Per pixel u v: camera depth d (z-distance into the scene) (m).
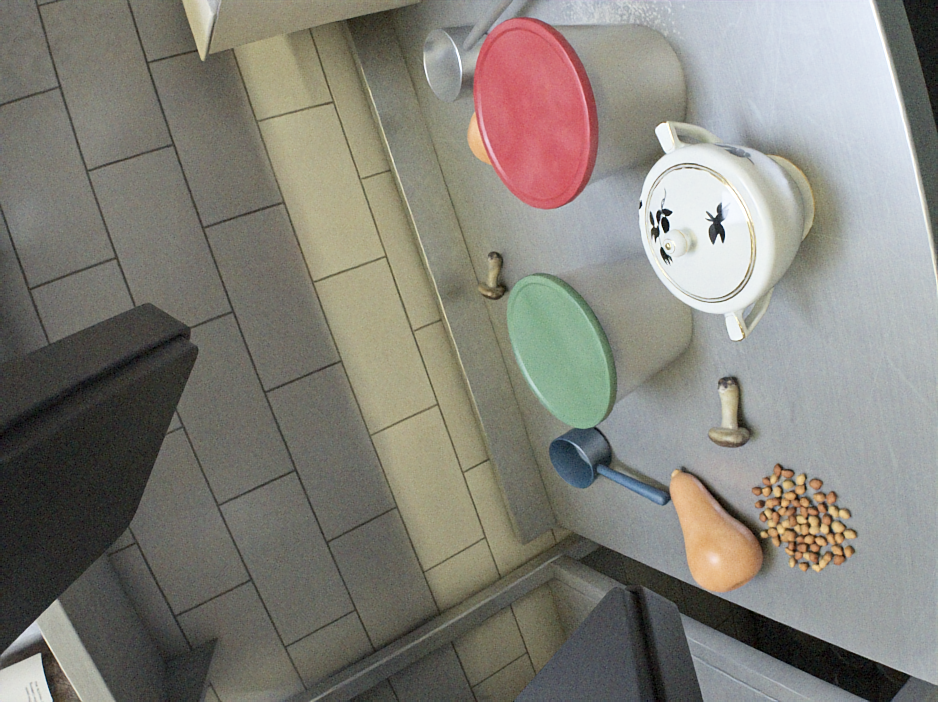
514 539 0.901
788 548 0.519
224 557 0.726
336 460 0.785
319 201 0.767
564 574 0.852
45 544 0.054
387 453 0.814
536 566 0.878
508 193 0.704
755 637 1.151
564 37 0.392
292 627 0.763
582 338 0.492
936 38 0.815
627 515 0.736
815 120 0.372
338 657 0.789
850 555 0.458
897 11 0.321
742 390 0.513
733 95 0.417
